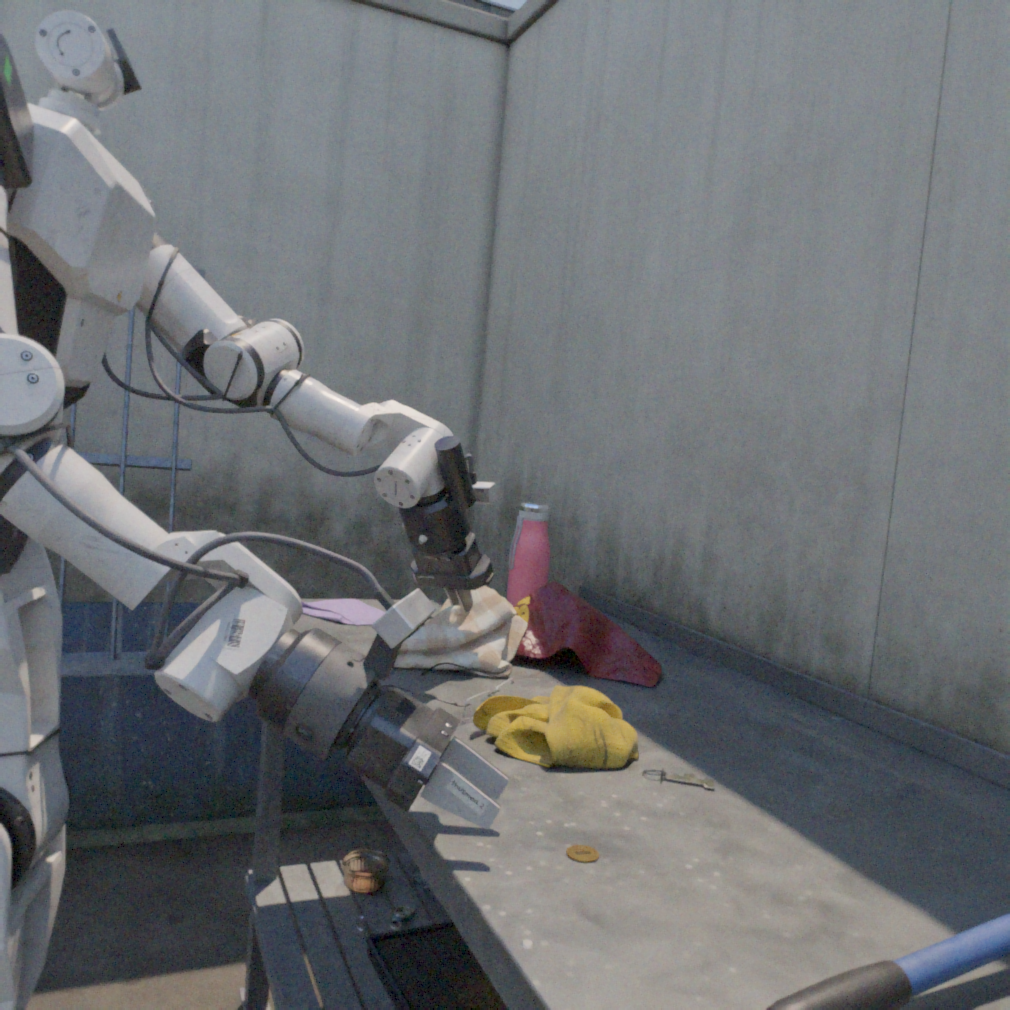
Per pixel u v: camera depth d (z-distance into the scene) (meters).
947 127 1.094
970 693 1.025
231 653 0.700
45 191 0.821
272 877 1.623
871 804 0.882
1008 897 0.708
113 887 2.017
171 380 2.179
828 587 1.240
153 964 1.751
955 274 1.073
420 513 1.157
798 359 1.319
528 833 0.749
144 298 1.136
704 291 1.545
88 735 2.188
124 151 2.083
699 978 0.563
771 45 1.412
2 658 0.911
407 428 1.182
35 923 1.050
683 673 1.342
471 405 2.501
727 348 1.477
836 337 1.250
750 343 1.423
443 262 2.424
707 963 0.580
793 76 1.360
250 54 2.171
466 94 2.400
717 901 0.663
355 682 0.701
